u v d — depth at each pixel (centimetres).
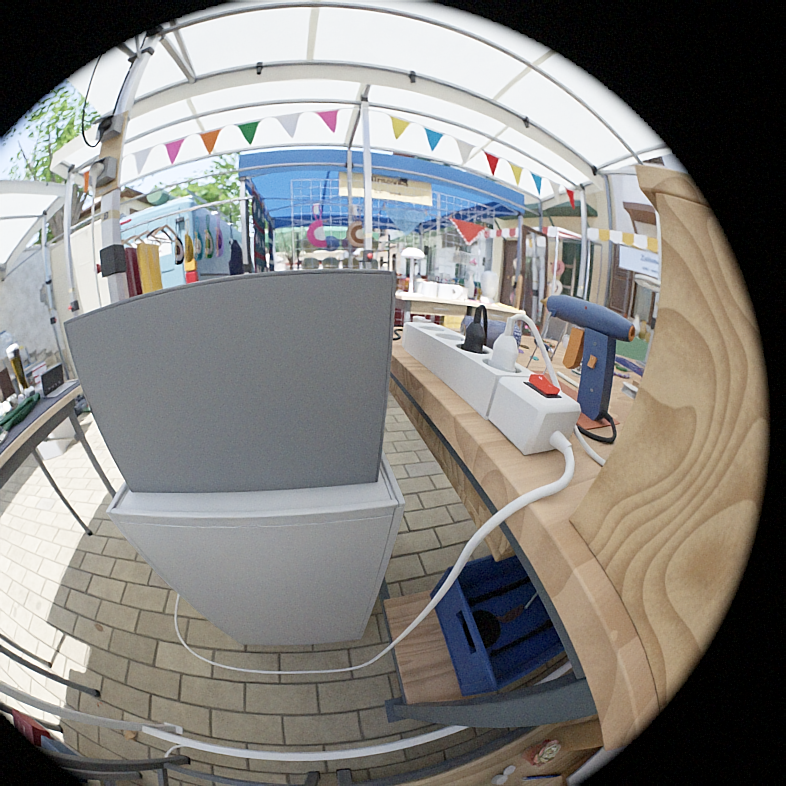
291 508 26.4
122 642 48.4
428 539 90.8
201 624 61.6
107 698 28.4
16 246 93.9
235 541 26.8
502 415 18.2
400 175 162.6
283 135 115.9
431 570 79.4
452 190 237.6
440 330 35.0
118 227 40.3
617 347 195.8
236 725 35.1
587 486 12.7
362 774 23.1
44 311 202.9
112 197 33.3
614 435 16.4
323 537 27.6
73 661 33.5
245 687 46.4
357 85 63.5
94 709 21.9
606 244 221.4
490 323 38.7
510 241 492.9
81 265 145.2
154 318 17.4
